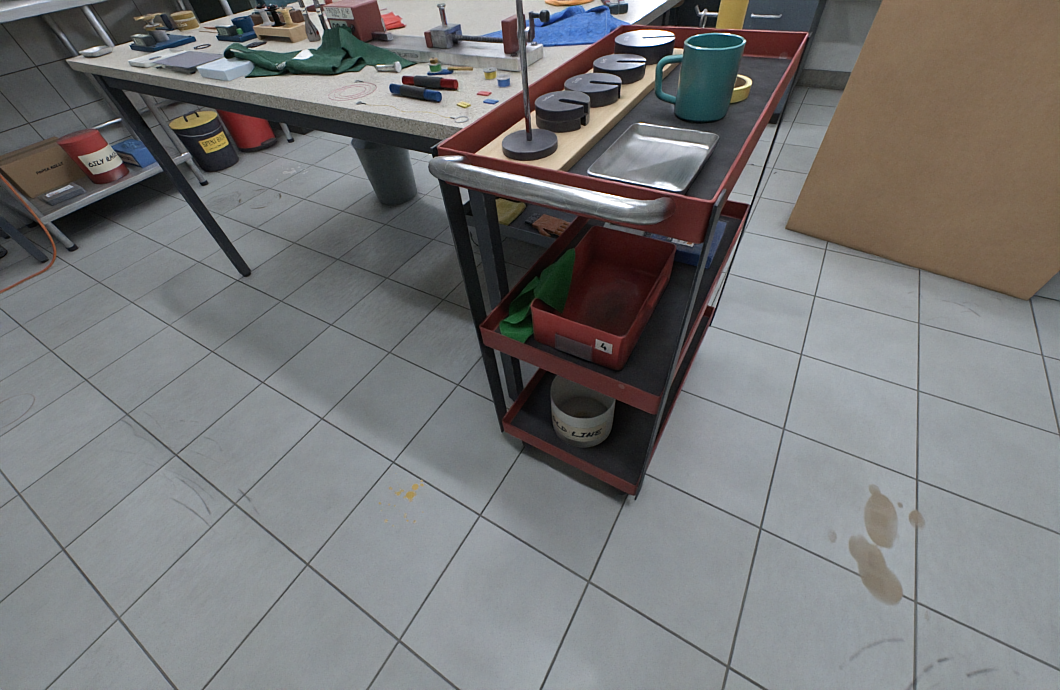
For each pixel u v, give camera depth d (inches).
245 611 37.45
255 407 52.61
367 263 71.19
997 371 47.77
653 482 42.34
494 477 44.01
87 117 92.39
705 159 20.14
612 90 25.25
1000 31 42.98
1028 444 41.95
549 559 38.36
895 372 48.74
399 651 34.60
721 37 23.43
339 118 30.85
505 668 33.32
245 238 79.64
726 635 33.62
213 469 47.24
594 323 32.23
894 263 61.05
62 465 49.13
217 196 92.24
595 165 20.54
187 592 38.88
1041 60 42.42
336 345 58.77
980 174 50.14
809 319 55.24
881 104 52.08
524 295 35.02
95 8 88.17
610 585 36.59
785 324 54.92
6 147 84.32
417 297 64.27
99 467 48.56
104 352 61.53
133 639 36.71
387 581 38.18
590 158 22.50
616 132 24.42
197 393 54.89
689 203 16.39
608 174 21.02
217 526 42.83
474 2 51.80
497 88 30.00
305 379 55.05
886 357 50.23
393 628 35.72
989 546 36.33
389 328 60.22
